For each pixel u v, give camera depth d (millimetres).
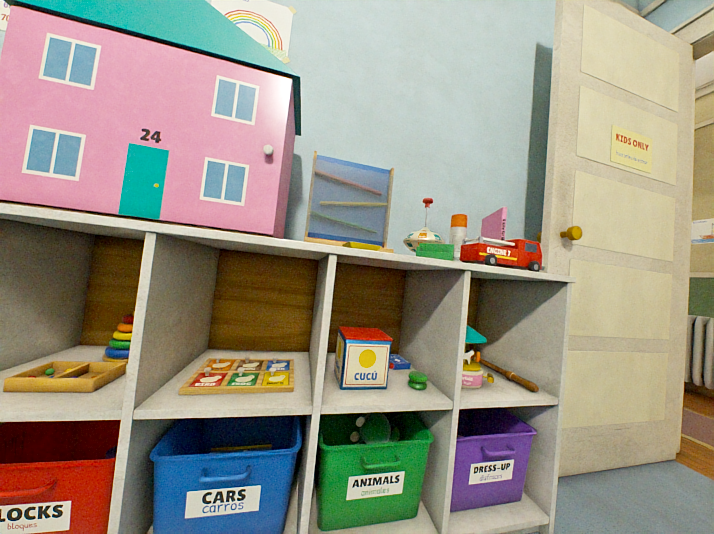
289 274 888
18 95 464
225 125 553
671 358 1099
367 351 645
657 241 1084
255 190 567
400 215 1026
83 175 488
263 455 544
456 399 623
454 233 885
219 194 548
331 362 816
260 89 573
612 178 1024
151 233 468
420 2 1066
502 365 914
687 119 1159
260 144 571
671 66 1134
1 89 457
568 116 969
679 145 1140
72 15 485
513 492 727
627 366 1024
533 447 763
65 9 481
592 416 971
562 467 933
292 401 550
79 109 487
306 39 943
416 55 1057
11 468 438
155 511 506
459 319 636
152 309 485
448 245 700
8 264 531
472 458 687
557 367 722
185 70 535
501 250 711
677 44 1153
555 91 972
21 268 557
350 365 633
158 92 522
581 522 758
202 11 543
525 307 848
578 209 970
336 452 592
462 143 1105
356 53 991
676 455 1146
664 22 1301
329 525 595
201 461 521
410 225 1036
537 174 1207
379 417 752
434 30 1081
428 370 753
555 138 953
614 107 1032
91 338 742
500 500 717
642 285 1055
